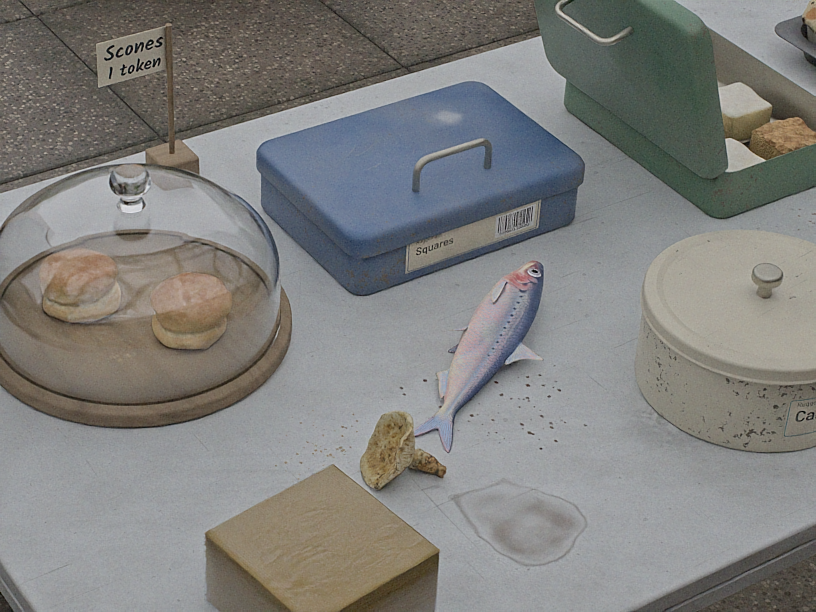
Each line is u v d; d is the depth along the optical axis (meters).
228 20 3.729
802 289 1.664
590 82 1.964
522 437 1.636
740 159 1.932
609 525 1.554
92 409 1.613
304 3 3.798
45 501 1.547
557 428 1.647
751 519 1.567
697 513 1.570
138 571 1.490
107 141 3.366
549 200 1.853
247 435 1.622
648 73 1.843
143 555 1.504
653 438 1.642
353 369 1.698
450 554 1.520
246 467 1.590
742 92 2.034
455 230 1.801
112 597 1.466
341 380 1.685
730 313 1.633
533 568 1.511
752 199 1.915
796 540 1.566
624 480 1.598
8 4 3.740
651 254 1.859
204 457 1.597
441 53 3.664
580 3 1.883
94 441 1.607
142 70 1.848
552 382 1.696
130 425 1.617
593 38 1.822
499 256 1.845
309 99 3.509
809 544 1.584
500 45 3.701
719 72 2.114
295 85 3.546
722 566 1.525
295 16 3.754
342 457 1.605
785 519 1.569
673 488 1.593
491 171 1.834
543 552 1.526
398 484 1.582
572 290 1.806
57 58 3.585
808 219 1.919
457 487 1.582
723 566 1.525
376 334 1.740
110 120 3.421
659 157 1.948
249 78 3.559
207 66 3.587
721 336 1.609
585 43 1.923
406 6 3.806
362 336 1.736
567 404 1.673
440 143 1.869
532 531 1.545
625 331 1.760
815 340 1.610
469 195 1.800
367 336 1.737
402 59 3.639
